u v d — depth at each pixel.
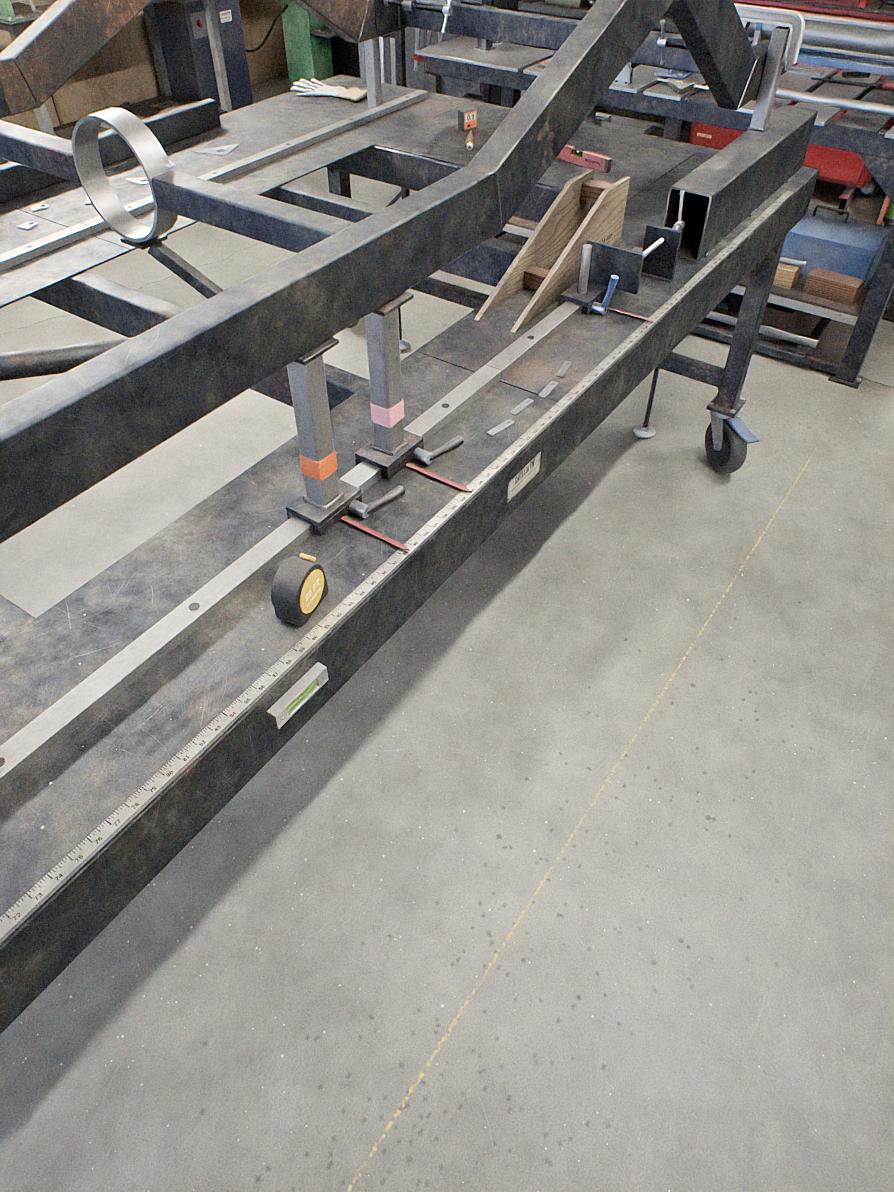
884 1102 1.567
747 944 1.777
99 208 1.488
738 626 2.434
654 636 2.405
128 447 0.880
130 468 2.973
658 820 1.985
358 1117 1.548
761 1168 1.493
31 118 5.245
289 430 3.145
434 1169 1.491
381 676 2.297
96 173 1.479
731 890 1.862
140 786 0.941
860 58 3.011
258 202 1.279
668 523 2.764
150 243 1.487
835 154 4.491
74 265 1.915
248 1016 1.672
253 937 1.785
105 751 0.974
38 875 0.865
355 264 1.066
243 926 1.802
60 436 0.805
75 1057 1.618
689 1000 1.696
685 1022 1.666
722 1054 1.625
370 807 2.008
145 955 1.757
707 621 2.448
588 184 1.857
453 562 1.353
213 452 3.044
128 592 1.161
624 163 2.408
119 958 1.753
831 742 2.145
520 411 1.485
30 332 3.683
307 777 2.067
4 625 1.123
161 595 1.157
